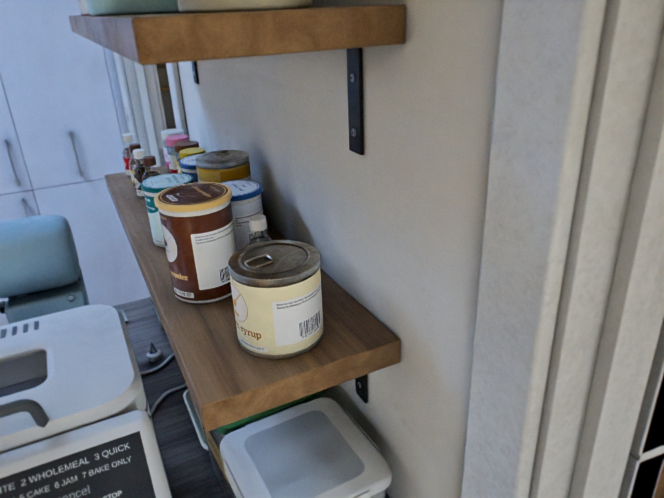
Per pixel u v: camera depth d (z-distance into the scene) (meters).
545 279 0.321
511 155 0.322
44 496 0.470
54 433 0.512
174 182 0.734
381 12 0.396
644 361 0.394
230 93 0.867
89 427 0.516
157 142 2.162
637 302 0.338
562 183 0.295
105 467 0.493
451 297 0.437
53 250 0.883
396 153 0.464
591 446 0.384
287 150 0.695
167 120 3.041
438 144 0.408
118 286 2.639
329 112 0.562
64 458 0.490
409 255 0.482
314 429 0.629
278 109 0.692
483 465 0.423
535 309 0.333
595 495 0.410
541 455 0.381
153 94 2.091
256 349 0.508
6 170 2.245
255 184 0.711
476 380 0.406
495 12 0.329
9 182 2.266
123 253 2.592
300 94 0.619
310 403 0.671
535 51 0.290
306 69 0.589
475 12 0.344
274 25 0.365
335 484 0.556
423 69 0.404
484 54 0.345
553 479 0.396
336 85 0.535
